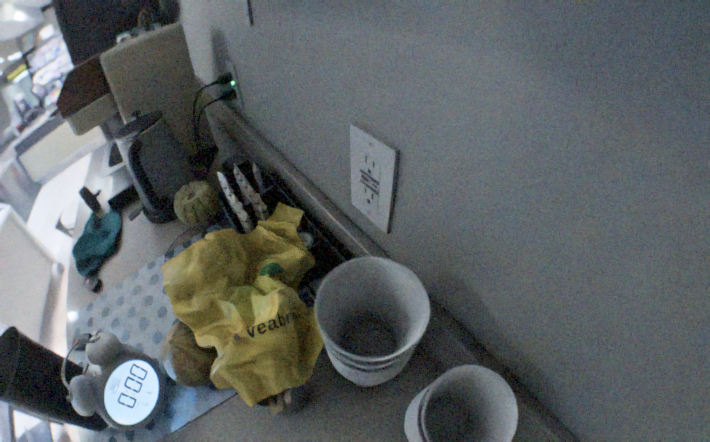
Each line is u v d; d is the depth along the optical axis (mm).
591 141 109
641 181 93
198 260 302
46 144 2097
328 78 270
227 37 456
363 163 292
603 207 119
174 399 309
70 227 880
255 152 606
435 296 319
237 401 322
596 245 132
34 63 1973
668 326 98
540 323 198
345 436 302
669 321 97
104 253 457
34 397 139
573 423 201
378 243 371
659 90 65
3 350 138
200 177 607
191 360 288
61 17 569
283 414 317
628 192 102
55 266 1476
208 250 312
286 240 404
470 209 211
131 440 253
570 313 168
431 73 171
